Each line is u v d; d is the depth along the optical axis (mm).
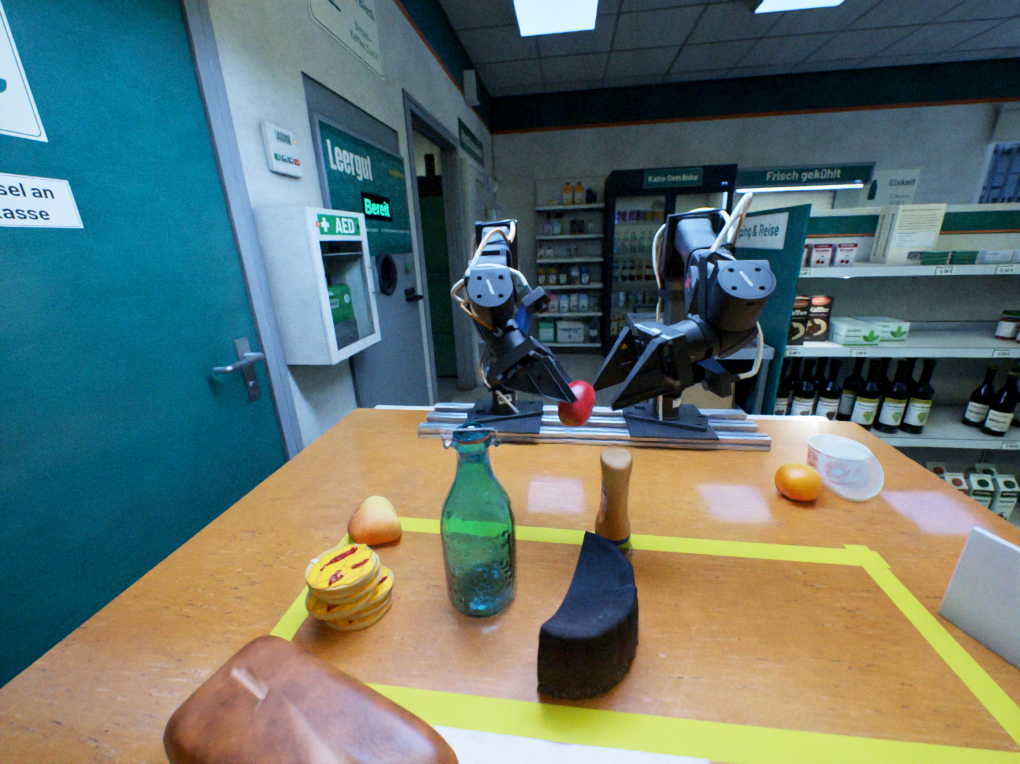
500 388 959
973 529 437
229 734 307
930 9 2893
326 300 1177
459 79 3199
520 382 544
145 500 832
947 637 450
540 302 581
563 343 4722
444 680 426
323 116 1395
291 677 347
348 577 467
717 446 864
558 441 913
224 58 1011
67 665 452
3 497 617
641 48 3411
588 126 4396
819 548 586
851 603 497
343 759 291
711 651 446
